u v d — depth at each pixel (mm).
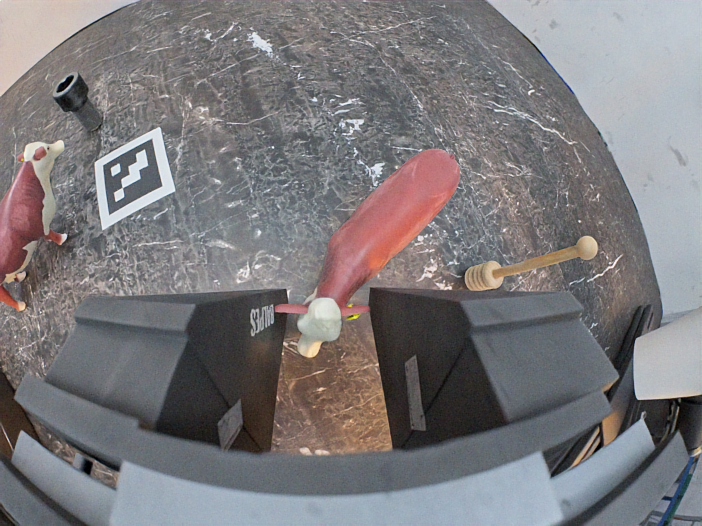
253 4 232
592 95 323
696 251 204
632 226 311
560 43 322
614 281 259
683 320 79
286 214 184
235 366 50
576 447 171
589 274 244
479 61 286
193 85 192
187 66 195
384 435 163
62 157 151
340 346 172
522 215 232
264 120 197
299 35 229
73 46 172
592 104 331
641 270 295
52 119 153
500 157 243
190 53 199
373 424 164
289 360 163
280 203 184
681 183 213
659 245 298
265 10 232
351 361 171
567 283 230
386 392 86
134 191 163
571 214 256
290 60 217
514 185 239
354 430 161
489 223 219
